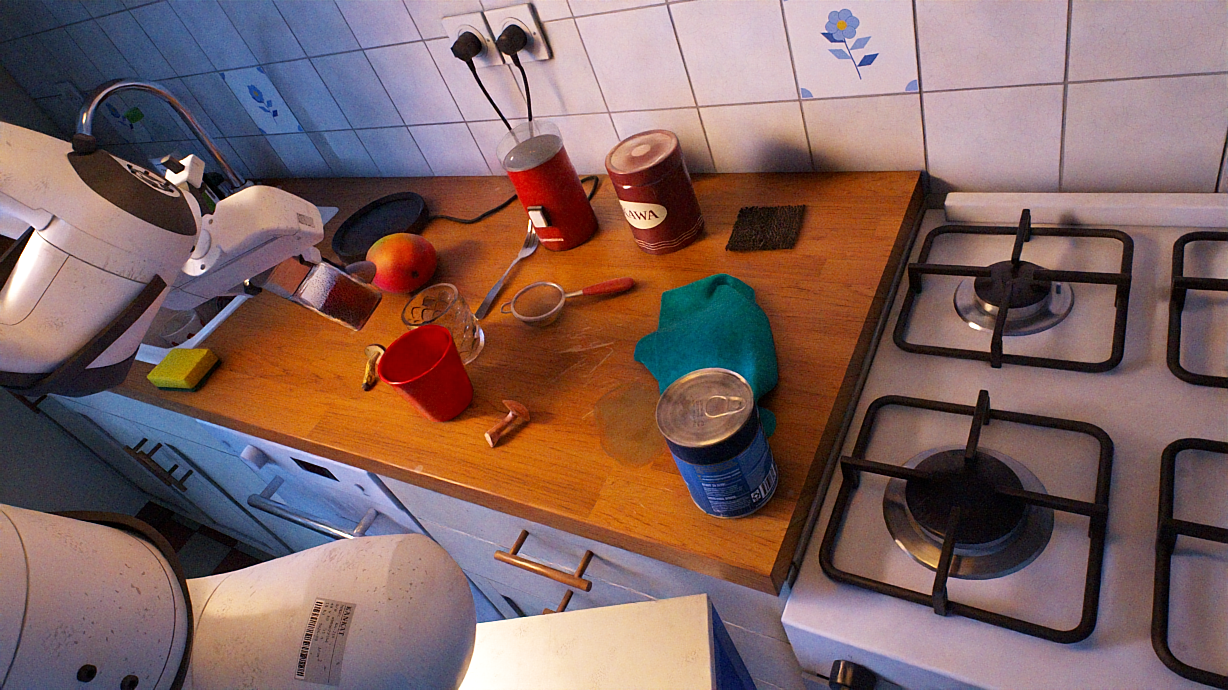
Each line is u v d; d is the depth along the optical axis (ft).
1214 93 2.528
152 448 5.655
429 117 4.427
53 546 0.950
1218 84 2.504
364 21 4.100
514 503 2.672
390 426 3.172
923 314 2.863
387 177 5.037
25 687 0.859
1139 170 2.818
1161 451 2.194
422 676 1.278
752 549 2.218
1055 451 2.301
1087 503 2.020
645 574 2.761
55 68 6.061
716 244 3.325
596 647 2.437
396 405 3.259
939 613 2.062
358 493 3.701
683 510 2.394
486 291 3.662
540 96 3.912
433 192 4.641
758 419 2.179
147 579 1.053
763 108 3.359
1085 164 2.892
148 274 1.874
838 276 2.924
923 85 2.957
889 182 3.234
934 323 2.814
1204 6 2.371
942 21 2.755
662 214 3.247
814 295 2.893
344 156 5.111
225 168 4.932
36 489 6.995
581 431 2.787
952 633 2.031
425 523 3.616
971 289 2.856
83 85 6.055
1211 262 2.602
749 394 2.165
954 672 1.962
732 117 3.468
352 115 4.745
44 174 1.800
